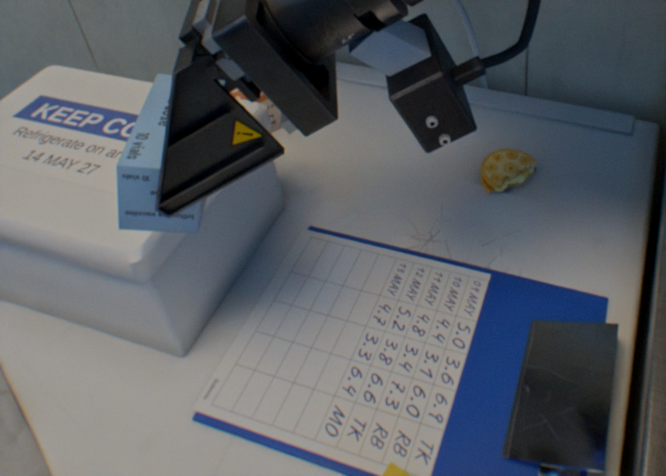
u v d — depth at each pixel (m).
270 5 0.308
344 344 0.432
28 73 0.976
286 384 0.411
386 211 0.531
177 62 0.278
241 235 0.479
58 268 0.414
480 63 0.354
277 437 0.385
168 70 0.852
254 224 0.494
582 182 0.548
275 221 0.528
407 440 0.380
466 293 0.460
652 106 0.619
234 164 0.319
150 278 0.388
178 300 0.417
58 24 0.881
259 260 0.497
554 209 0.525
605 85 0.624
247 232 0.486
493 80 0.669
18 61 0.967
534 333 0.430
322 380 0.413
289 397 0.404
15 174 0.429
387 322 0.444
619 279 0.467
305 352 0.429
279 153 0.322
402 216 0.526
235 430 0.390
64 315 0.455
